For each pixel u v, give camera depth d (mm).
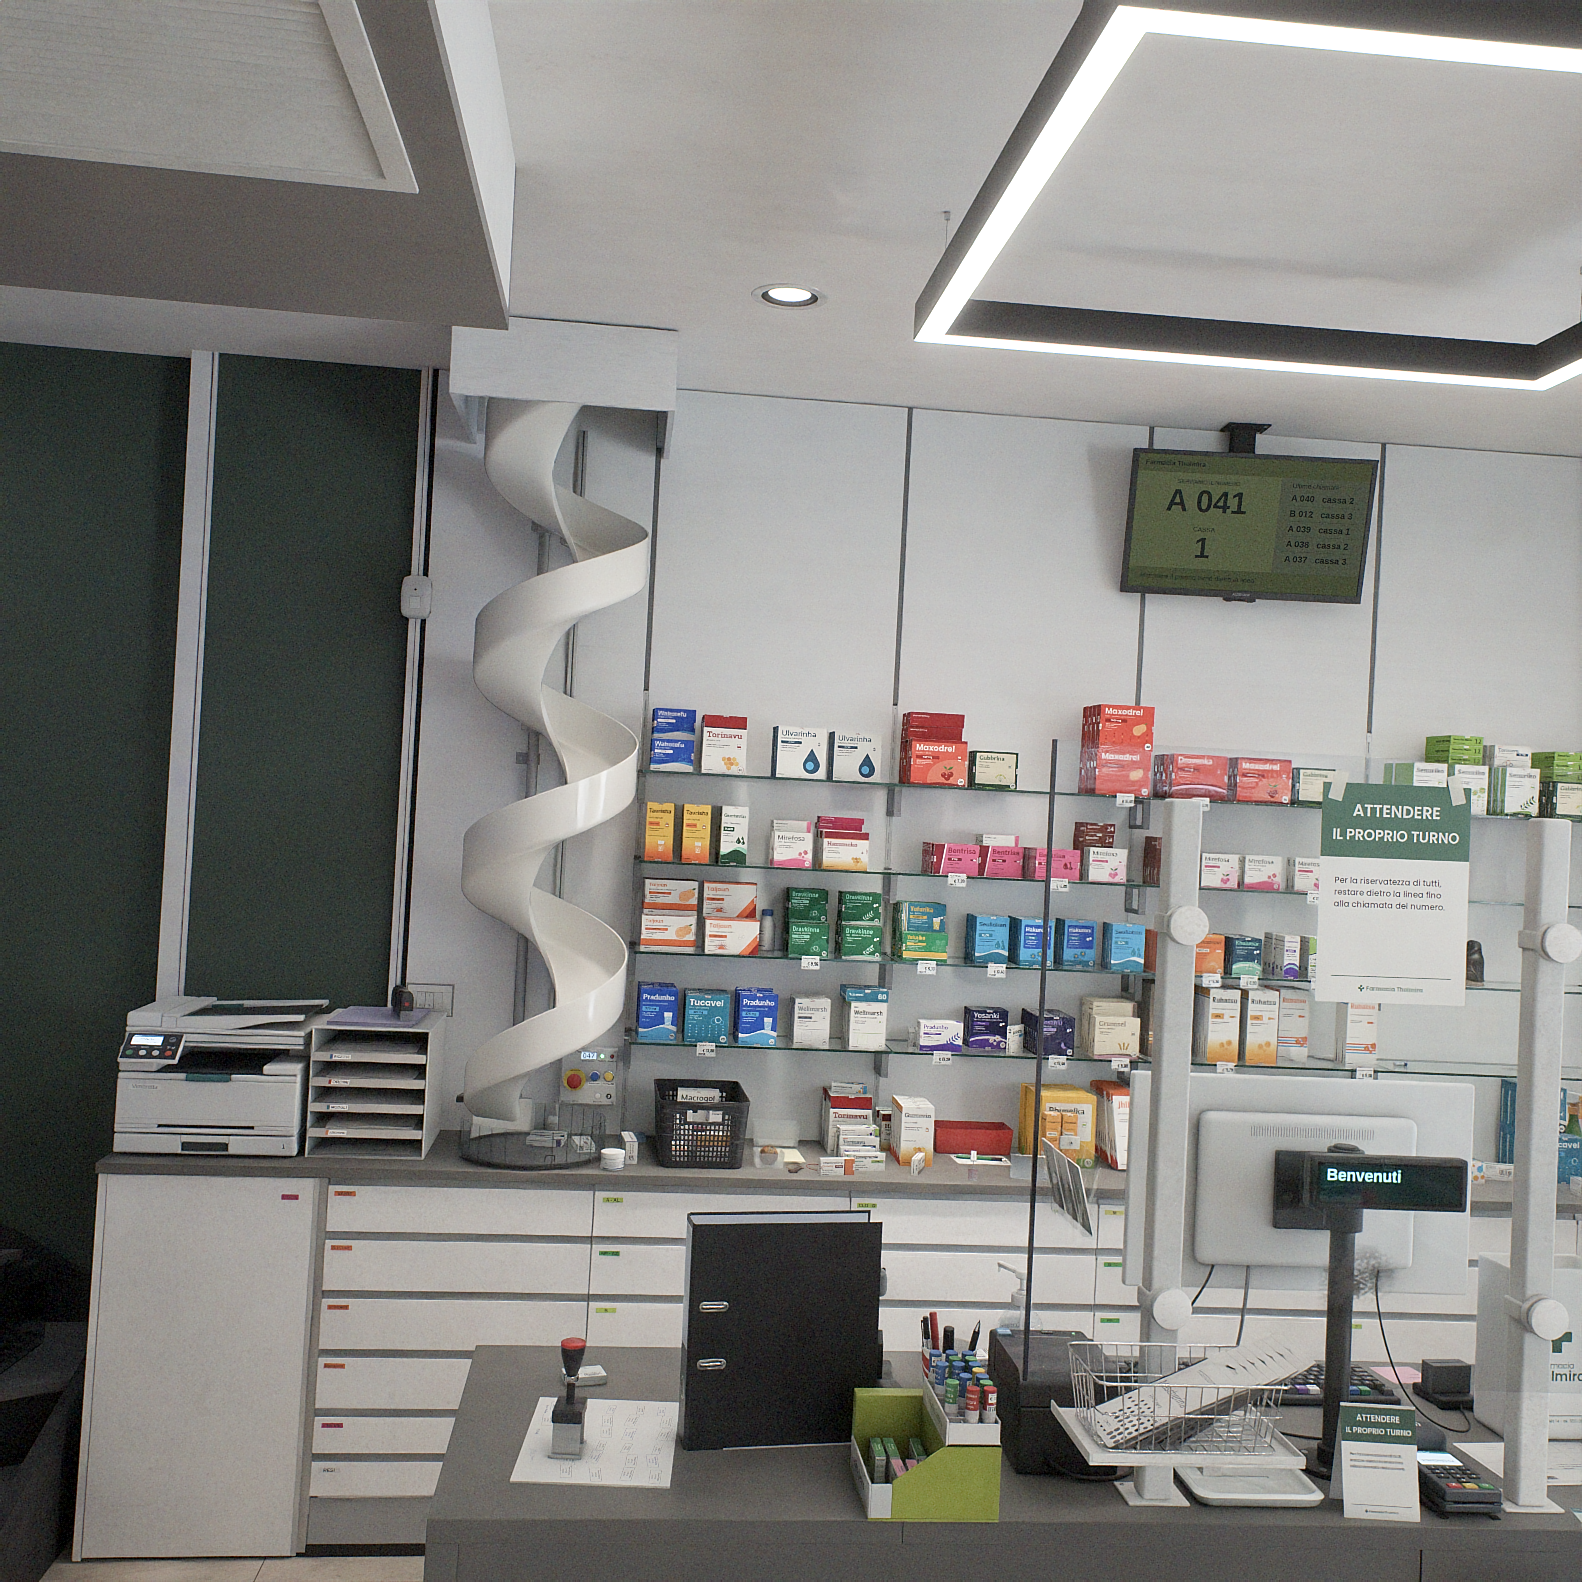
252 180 2299
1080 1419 2038
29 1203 4303
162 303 3893
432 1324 3838
